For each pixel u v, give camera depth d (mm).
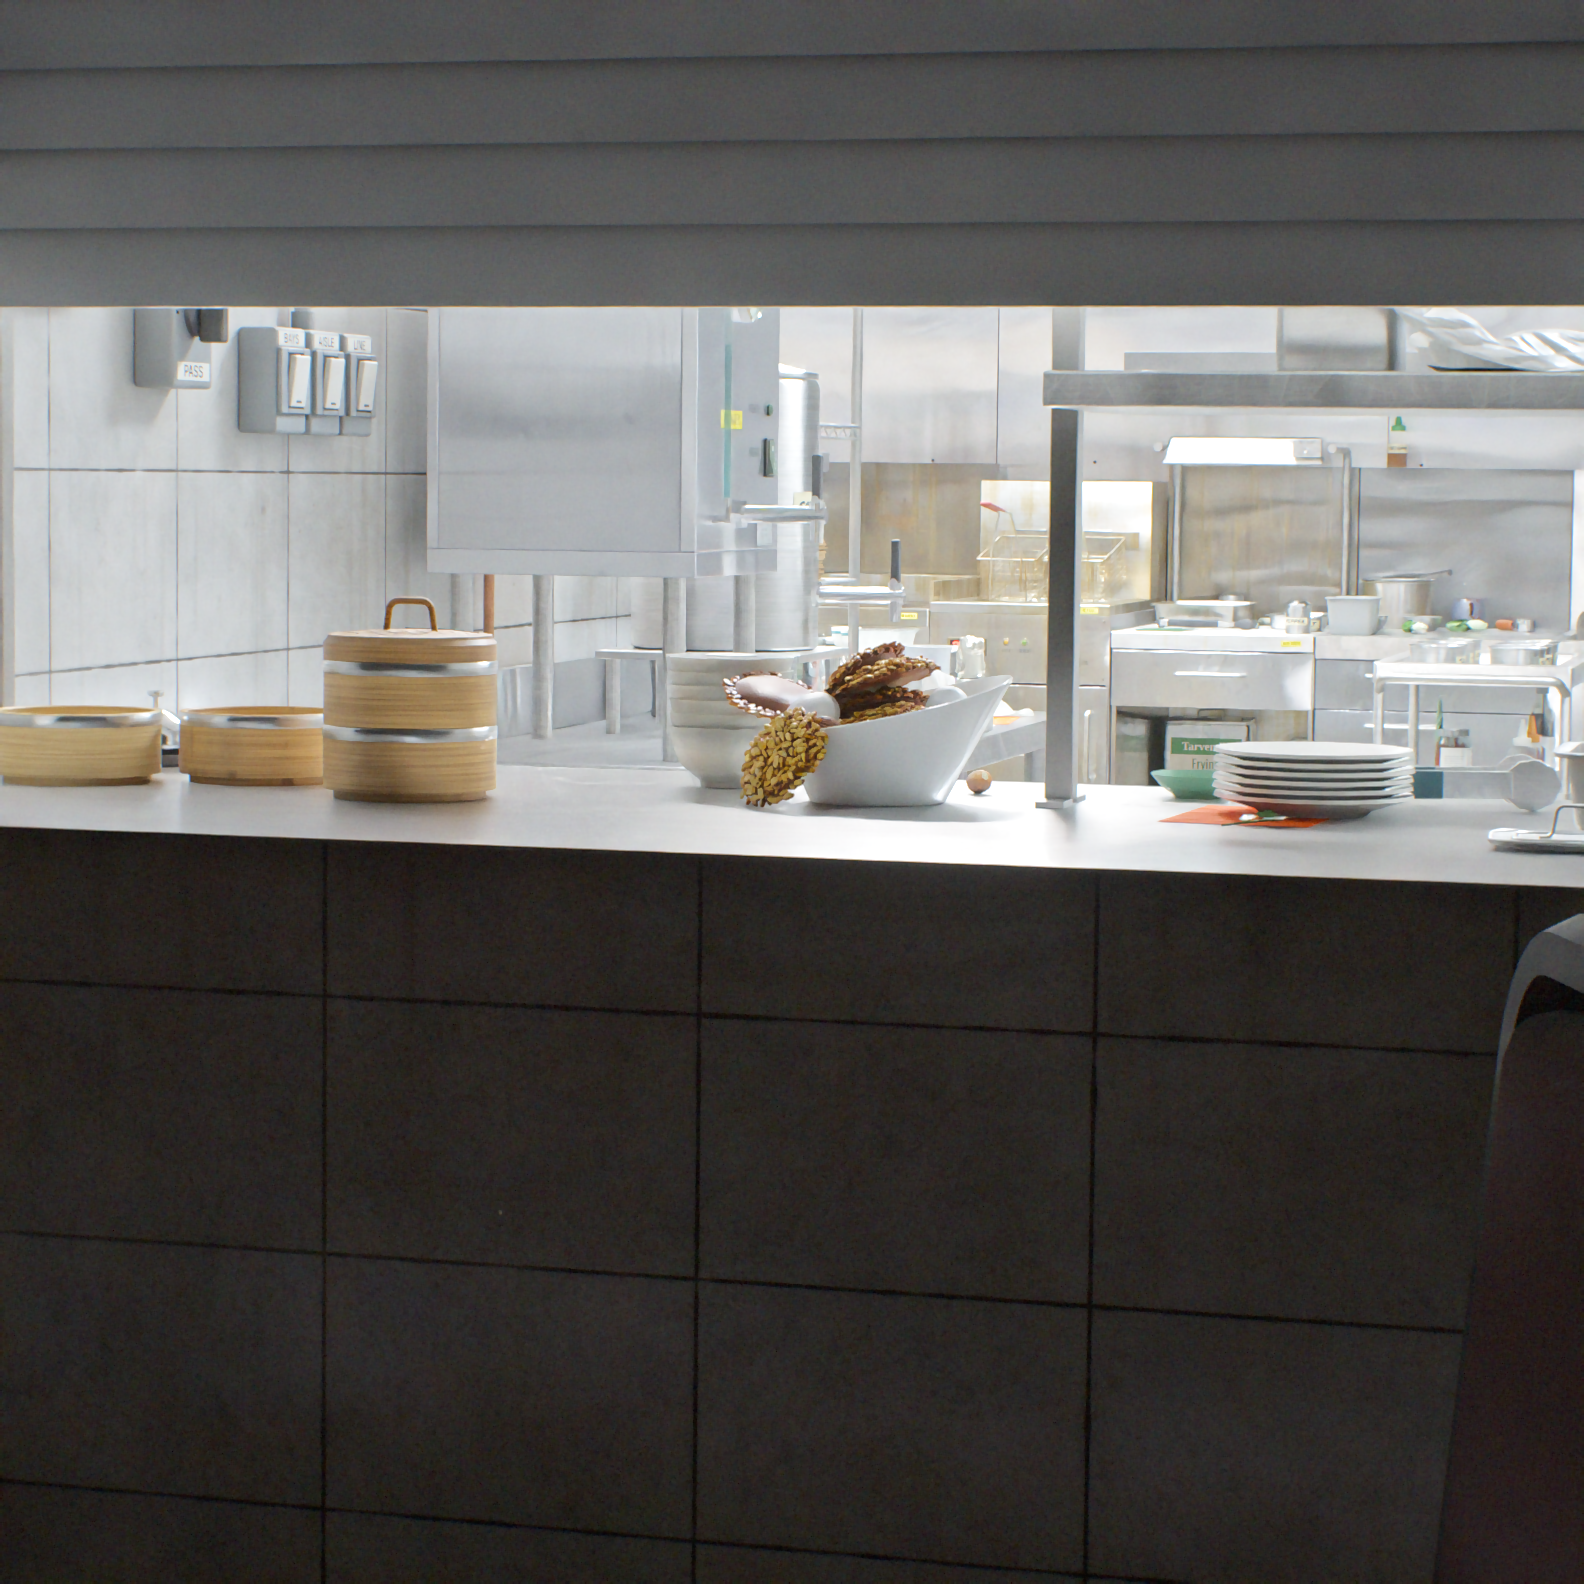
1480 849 3017
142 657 4068
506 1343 2979
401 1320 3000
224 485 4255
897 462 11623
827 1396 2913
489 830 3035
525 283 3152
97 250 3250
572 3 3097
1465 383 3108
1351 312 3228
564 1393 2969
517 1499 2985
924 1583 2903
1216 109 2975
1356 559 11164
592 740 5034
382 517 4706
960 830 3128
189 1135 3037
